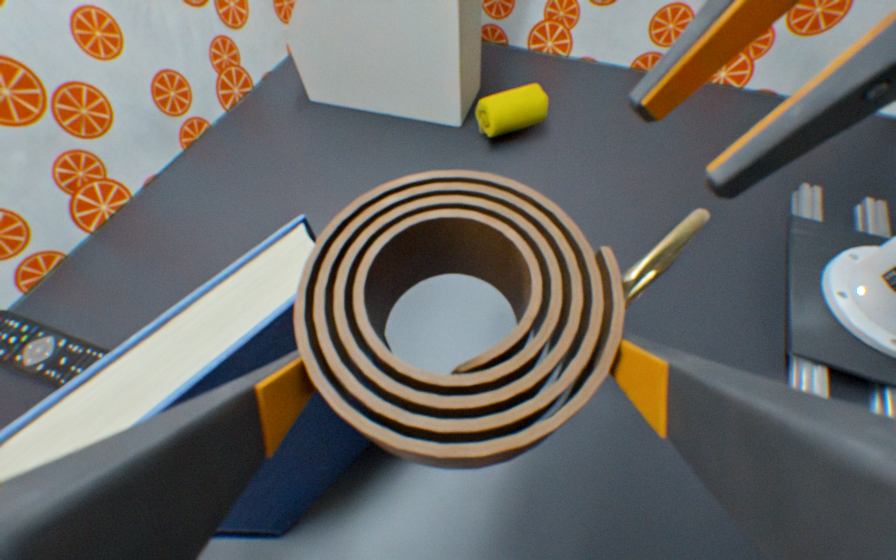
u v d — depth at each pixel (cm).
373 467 36.1
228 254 49.5
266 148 59.5
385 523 33.8
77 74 45.3
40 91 42.9
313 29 54.0
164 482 5.7
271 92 66.7
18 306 46.9
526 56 68.8
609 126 58.5
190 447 6.3
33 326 42.9
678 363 7.8
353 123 61.5
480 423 9.2
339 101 63.1
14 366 40.6
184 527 6.1
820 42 53.5
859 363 36.3
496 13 66.9
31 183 44.7
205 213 53.2
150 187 56.3
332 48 55.5
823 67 55.4
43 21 41.4
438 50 51.1
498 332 42.4
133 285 47.7
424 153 57.3
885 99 6.8
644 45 62.0
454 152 57.1
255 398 8.3
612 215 49.9
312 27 53.7
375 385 10.1
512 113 53.8
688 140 56.2
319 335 10.3
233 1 59.3
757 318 41.9
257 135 61.1
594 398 38.4
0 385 41.9
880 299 36.0
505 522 33.5
